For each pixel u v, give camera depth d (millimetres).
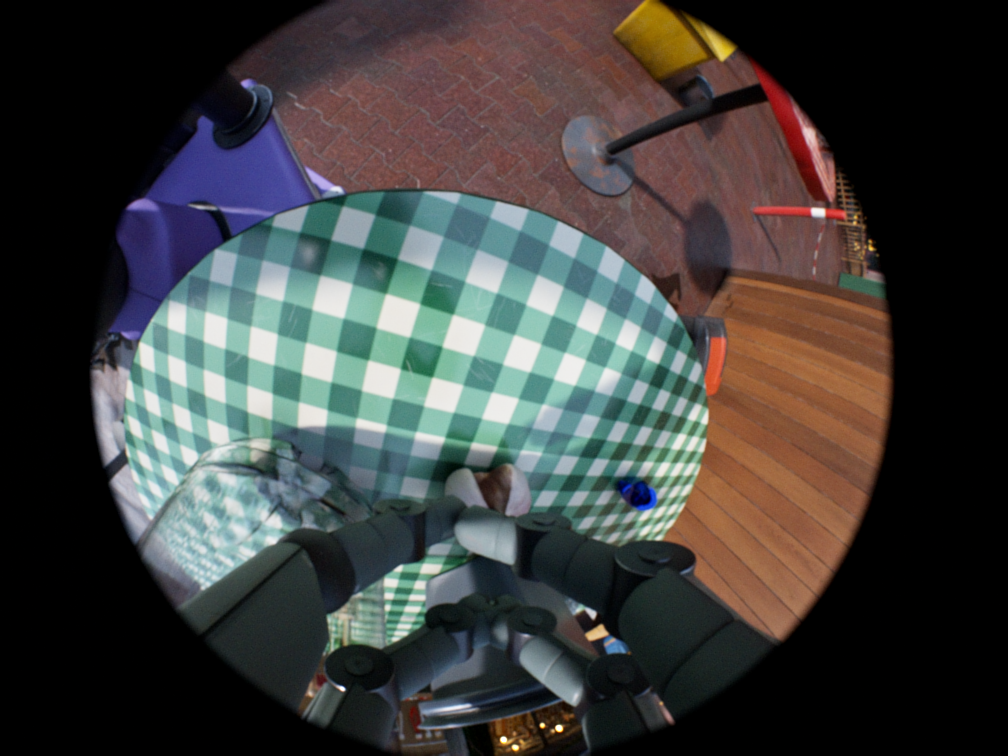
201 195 156
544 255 136
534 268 137
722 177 1297
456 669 110
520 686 83
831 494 466
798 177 1612
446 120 866
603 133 1008
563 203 1126
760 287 1260
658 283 1418
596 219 1192
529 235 130
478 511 76
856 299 579
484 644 56
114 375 603
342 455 142
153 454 96
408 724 872
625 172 1112
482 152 959
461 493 135
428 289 127
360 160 841
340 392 130
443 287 128
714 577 726
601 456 200
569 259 140
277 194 196
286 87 571
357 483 151
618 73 895
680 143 1136
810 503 541
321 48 526
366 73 670
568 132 982
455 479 142
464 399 151
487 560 193
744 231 1520
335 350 123
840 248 3049
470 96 840
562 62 831
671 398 204
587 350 162
